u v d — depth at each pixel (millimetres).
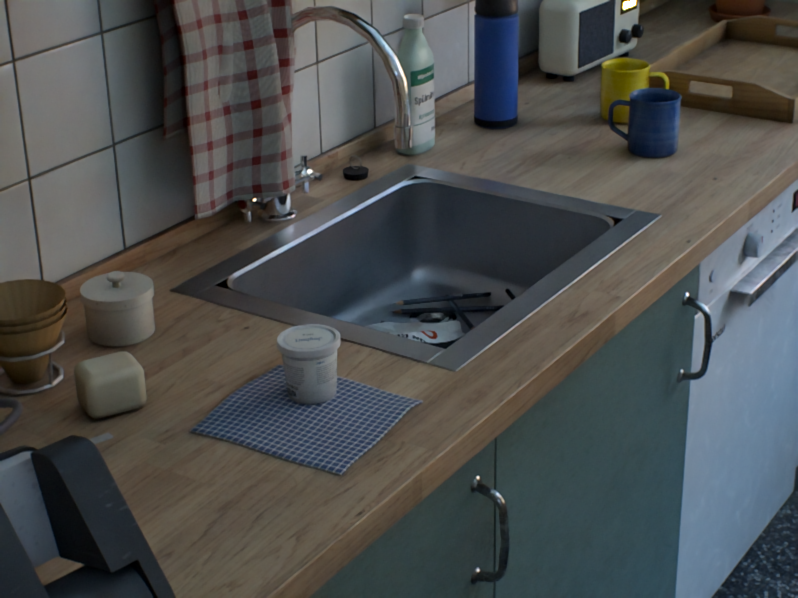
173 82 1992
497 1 2480
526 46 2877
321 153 2379
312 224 2181
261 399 1695
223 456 1586
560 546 1981
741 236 2328
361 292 2300
